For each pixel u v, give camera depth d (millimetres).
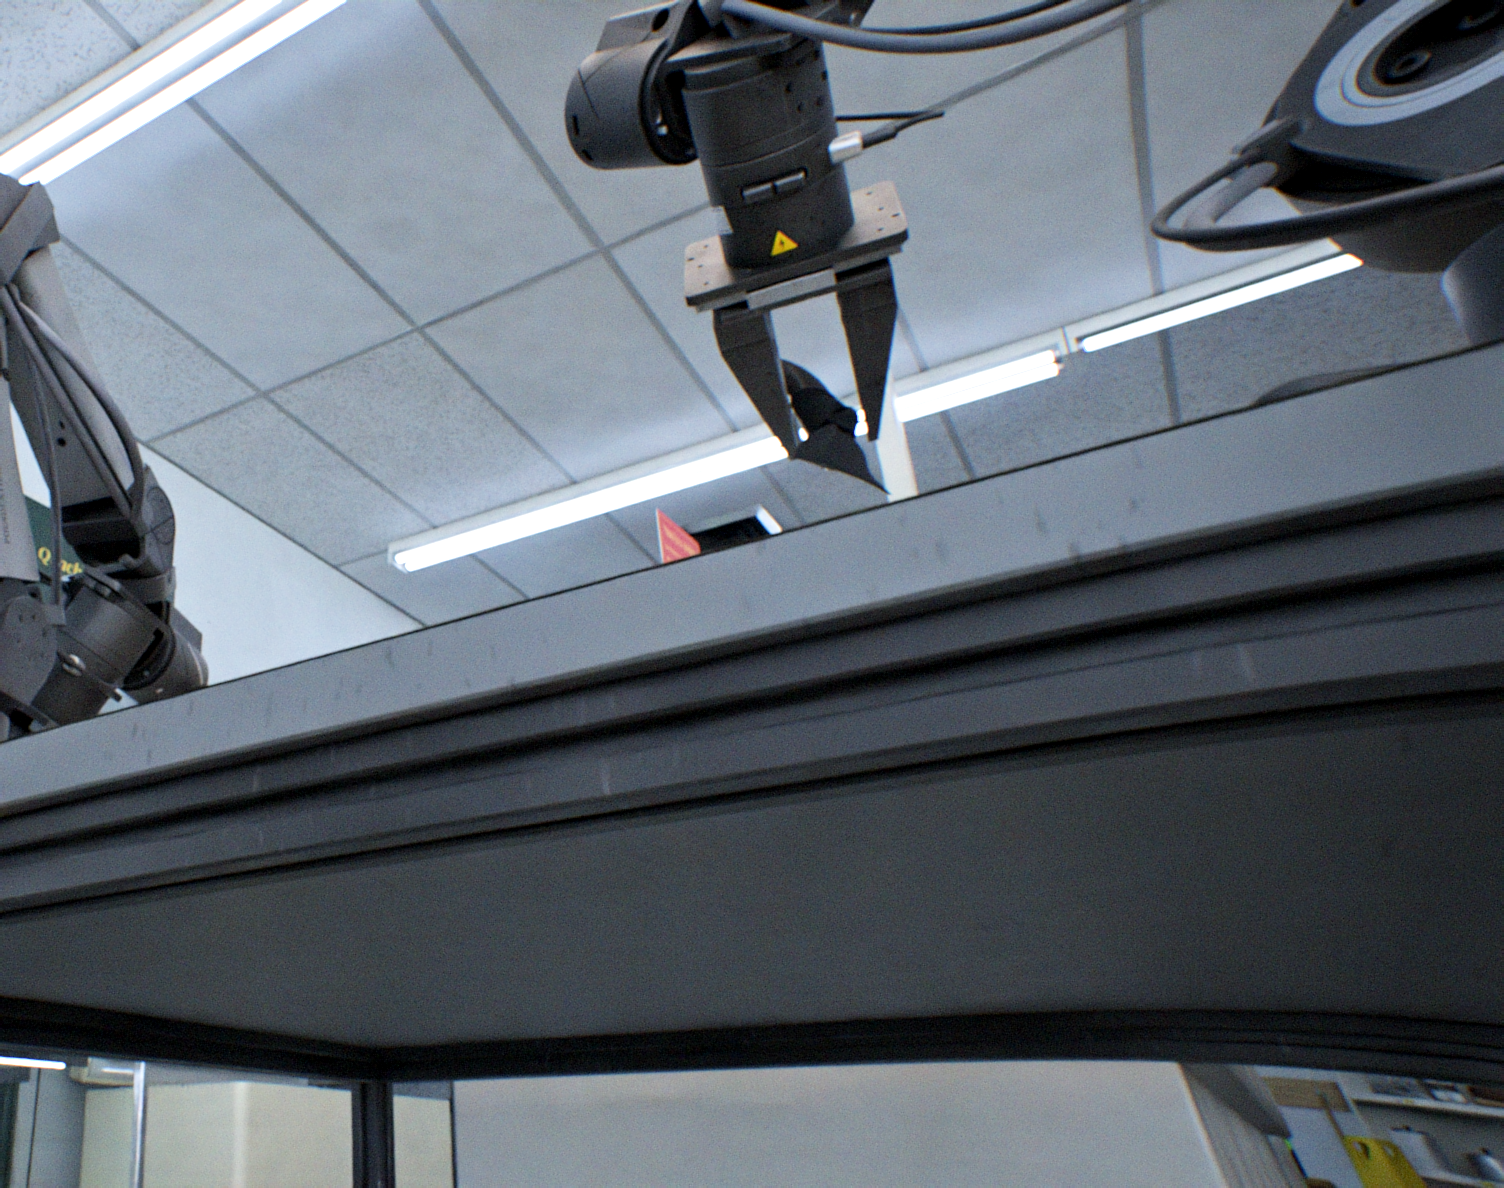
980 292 3766
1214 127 3242
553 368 4097
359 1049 1502
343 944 849
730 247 630
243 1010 1183
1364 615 302
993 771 355
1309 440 303
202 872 474
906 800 521
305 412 4328
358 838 431
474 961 914
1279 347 4064
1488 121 357
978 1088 1255
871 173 3321
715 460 4460
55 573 761
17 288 777
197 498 4724
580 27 2895
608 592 394
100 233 3514
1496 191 291
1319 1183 6128
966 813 539
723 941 832
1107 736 333
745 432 4427
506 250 3580
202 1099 3167
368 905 727
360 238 3532
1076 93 3111
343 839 434
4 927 787
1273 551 307
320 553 5308
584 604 398
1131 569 322
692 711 379
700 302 631
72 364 774
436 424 4397
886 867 633
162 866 479
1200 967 898
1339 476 298
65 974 970
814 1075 1342
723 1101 1386
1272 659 300
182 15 2865
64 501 893
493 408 4310
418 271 3660
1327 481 298
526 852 607
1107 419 4402
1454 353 298
